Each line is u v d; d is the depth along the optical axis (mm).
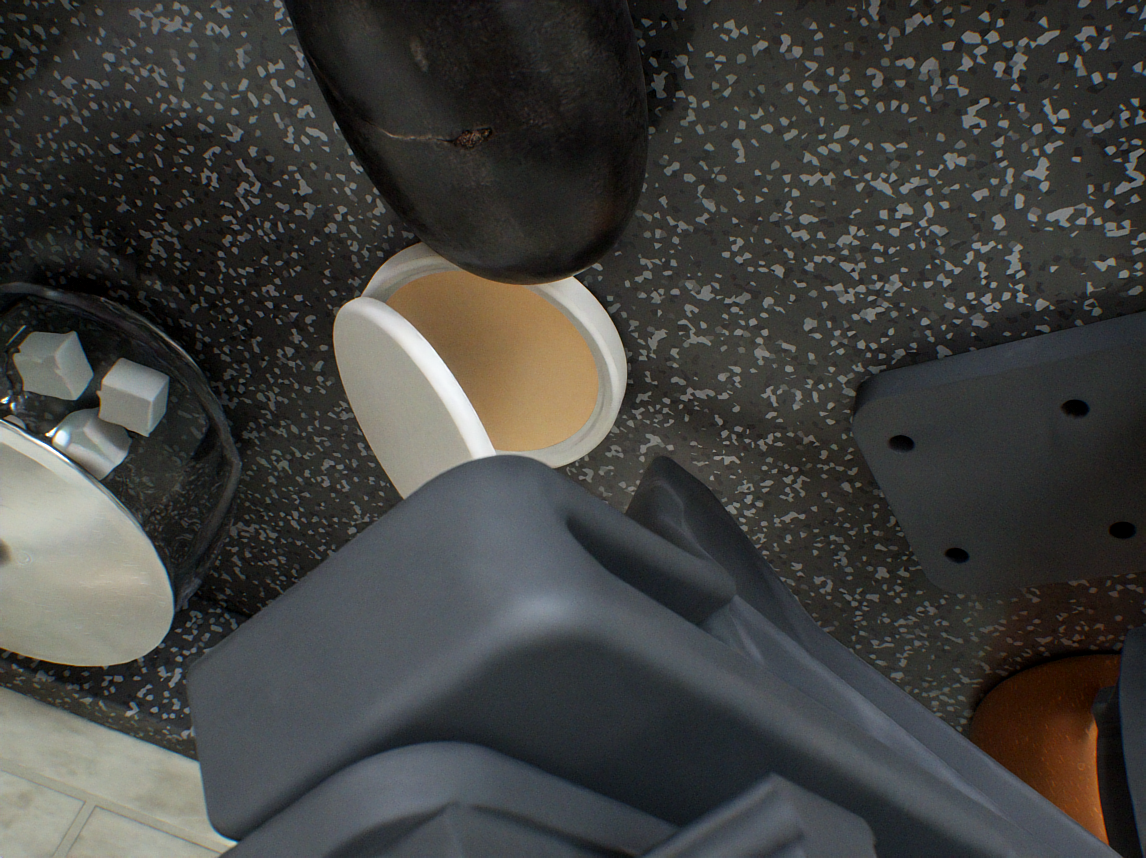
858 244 297
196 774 437
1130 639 217
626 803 67
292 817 55
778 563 375
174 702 434
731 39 271
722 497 362
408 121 247
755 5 265
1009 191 278
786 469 349
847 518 355
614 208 263
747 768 69
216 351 375
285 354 369
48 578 336
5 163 347
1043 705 363
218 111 318
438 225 265
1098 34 252
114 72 318
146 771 434
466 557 57
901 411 312
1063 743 353
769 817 51
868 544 360
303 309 355
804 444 341
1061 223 280
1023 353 298
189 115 321
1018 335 302
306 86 306
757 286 311
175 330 374
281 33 298
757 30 269
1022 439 309
